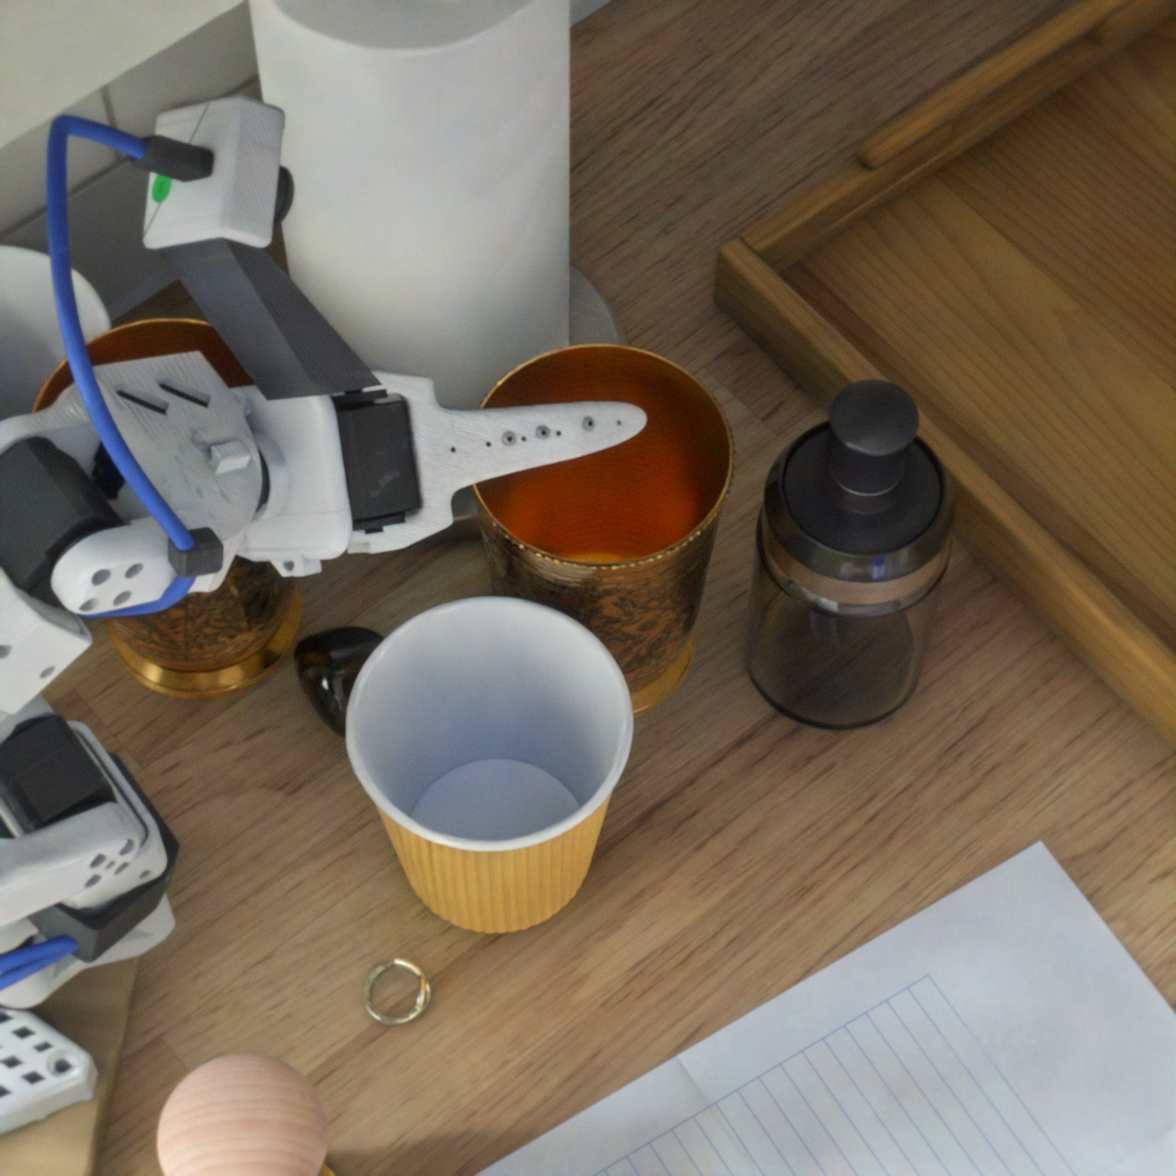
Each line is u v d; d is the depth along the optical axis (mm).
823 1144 855
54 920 785
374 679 843
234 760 927
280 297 677
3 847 739
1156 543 963
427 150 819
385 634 953
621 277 1036
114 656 948
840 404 819
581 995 882
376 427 709
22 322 951
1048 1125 859
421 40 784
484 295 890
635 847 910
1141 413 992
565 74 846
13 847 740
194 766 925
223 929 894
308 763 926
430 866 844
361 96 800
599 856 908
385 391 713
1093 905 899
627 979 885
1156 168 1053
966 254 1031
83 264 993
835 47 1097
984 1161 852
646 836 912
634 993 882
